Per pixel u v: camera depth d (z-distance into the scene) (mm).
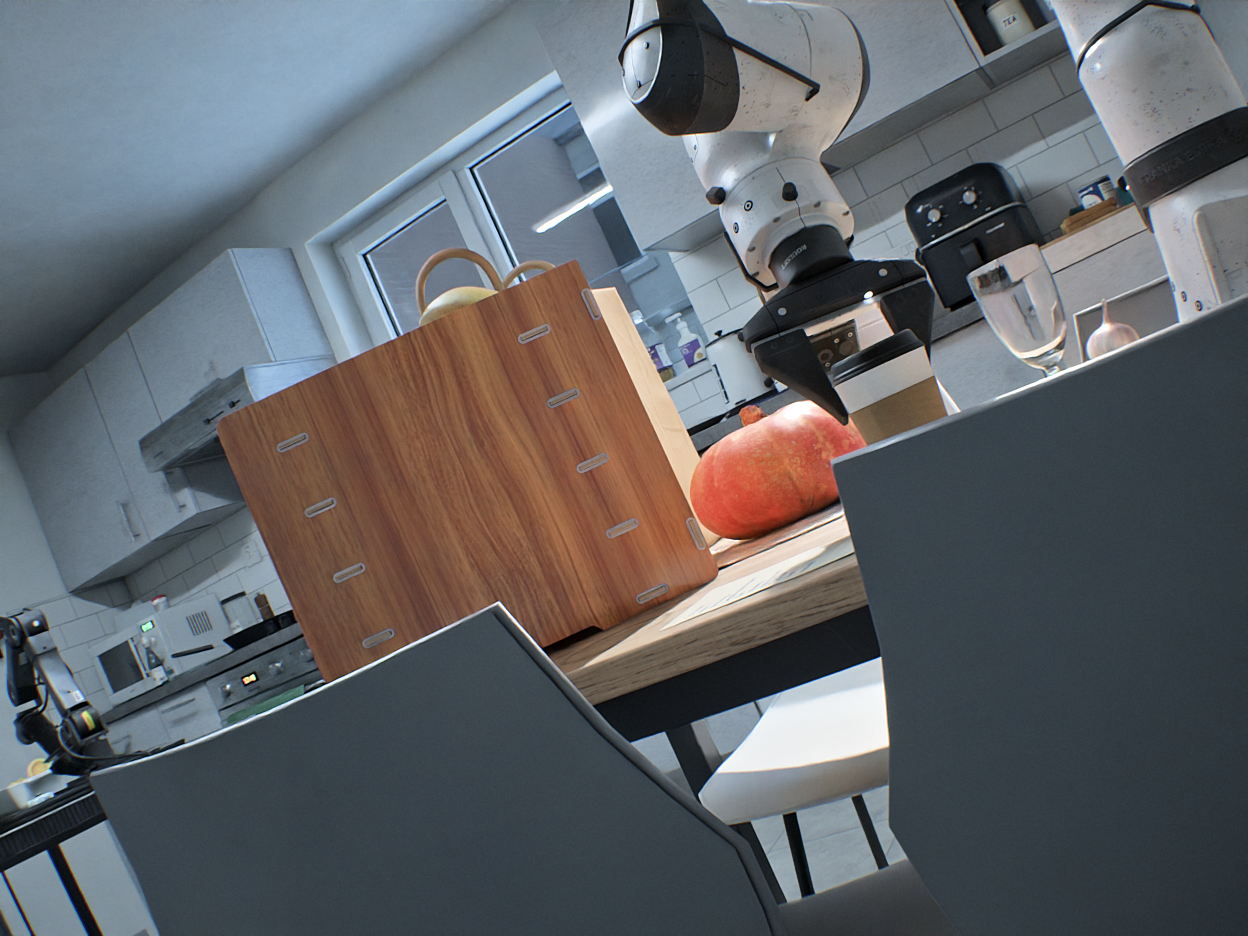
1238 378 306
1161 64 755
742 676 732
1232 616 330
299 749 527
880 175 3023
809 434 1012
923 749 416
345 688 512
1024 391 345
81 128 2904
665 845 499
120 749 3880
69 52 2526
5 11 2235
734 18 741
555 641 879
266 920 579
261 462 873
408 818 522
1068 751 377
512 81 3460
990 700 390
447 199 3760
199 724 3657
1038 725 382
